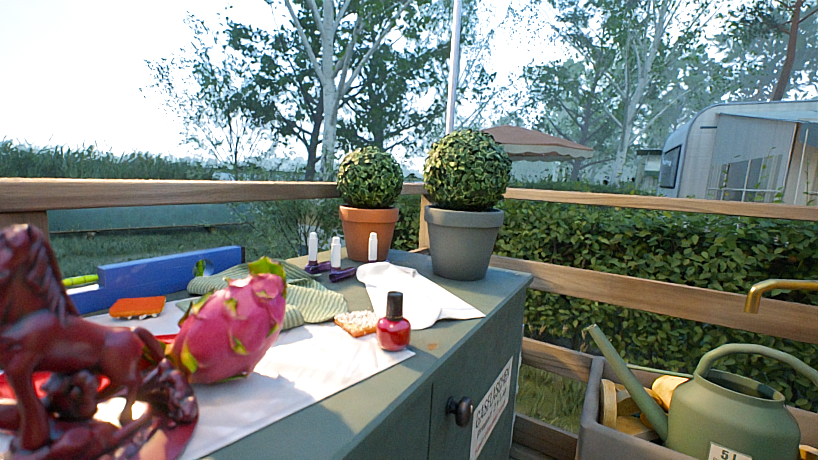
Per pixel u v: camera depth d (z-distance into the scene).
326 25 6.938
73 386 0.212
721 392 0.746
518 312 0.700
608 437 0.758
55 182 0.428
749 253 2.260
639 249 2.548
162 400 0.261
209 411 0.275
